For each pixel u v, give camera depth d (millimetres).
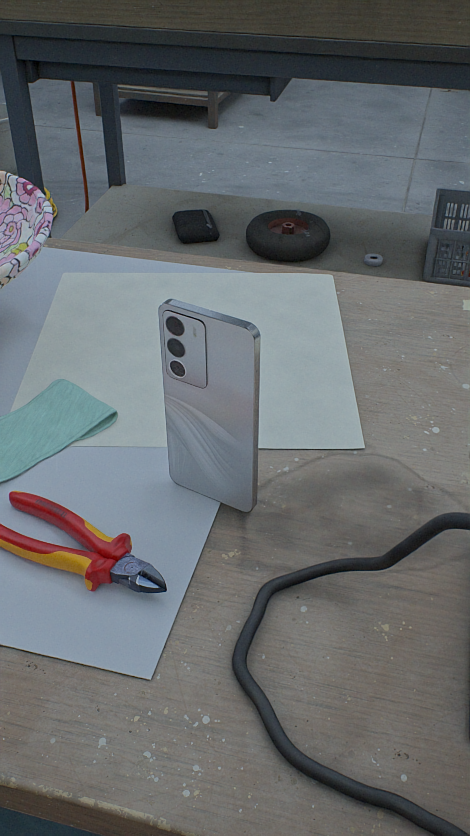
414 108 4299
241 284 901
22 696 493
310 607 546
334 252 2456
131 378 757
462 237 2184
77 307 862
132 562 554
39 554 564
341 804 439
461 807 438
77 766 457
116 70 2087
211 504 623
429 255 2240
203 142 3892
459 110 4268
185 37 1895
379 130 4020
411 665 509
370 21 1772
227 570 572
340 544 591
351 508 621
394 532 601
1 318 846
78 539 582
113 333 820
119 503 624
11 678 503
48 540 593
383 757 461
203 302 869
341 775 444
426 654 516
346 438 687
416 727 475
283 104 4363
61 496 630
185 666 509
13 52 2052
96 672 506
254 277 914
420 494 633
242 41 1867
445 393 740
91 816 447
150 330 824
